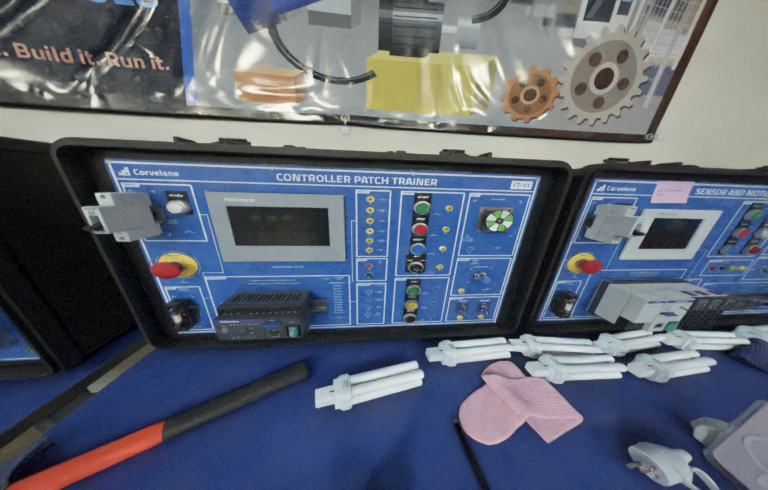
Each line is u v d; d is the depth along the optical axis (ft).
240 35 1.519
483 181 1.174
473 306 1.514
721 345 1.523
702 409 1.103
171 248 1.158
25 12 1.402
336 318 1.443
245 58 1.571
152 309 1.297
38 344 1.045
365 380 1.111
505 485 0.796
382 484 0.788
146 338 1.274
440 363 1.341
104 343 1.312
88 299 1.224
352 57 1.646
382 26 1.594
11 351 1.116
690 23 1.765
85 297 1.211
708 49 1.856
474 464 0.837
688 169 1.197
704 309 1.338
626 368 1.236
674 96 1.982
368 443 0.913
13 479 0.750
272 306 1.138
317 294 1.356
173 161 1.002
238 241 1.162
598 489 0.793
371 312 1.451
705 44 1.839
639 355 1.321
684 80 1.936
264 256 1.205
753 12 1.780
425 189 1.162
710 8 1.738
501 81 1.773
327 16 1.542
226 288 1.281
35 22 1.423
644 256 1.458
